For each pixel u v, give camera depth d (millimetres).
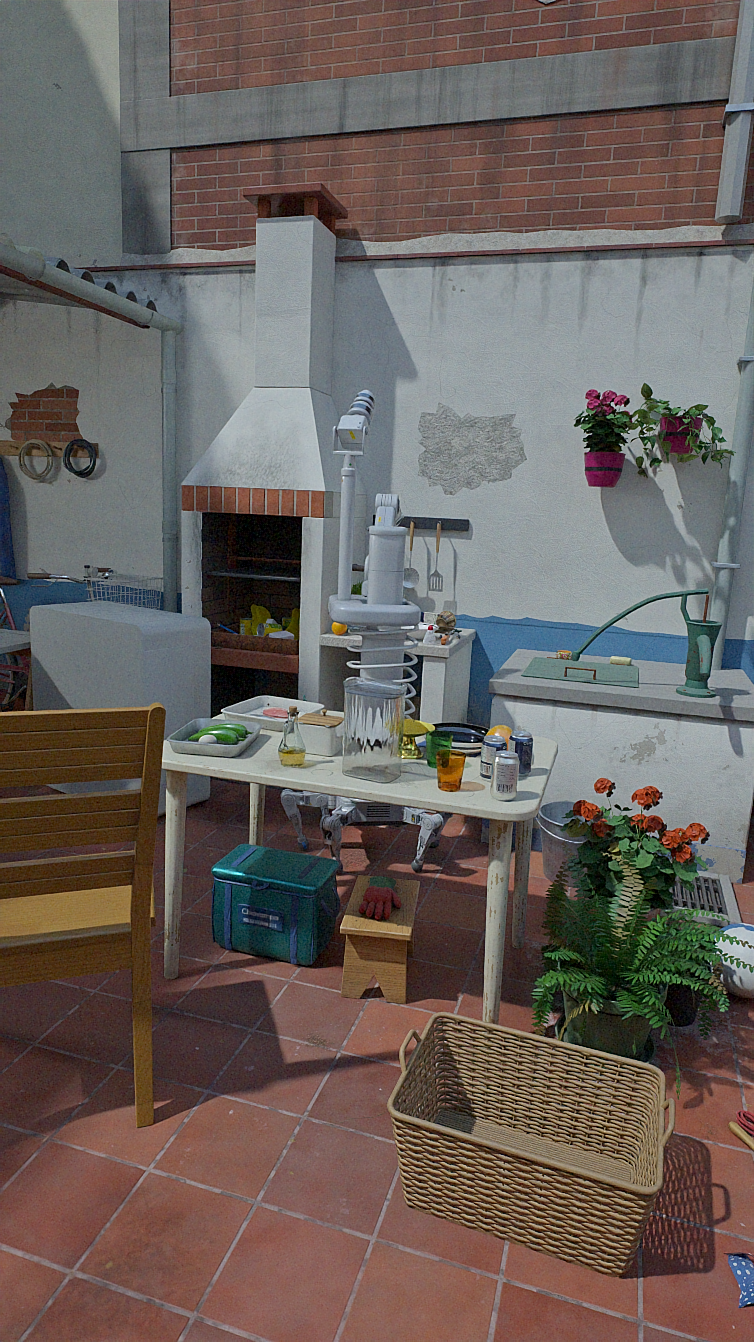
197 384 4418
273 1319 1413
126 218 4408
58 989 2323
